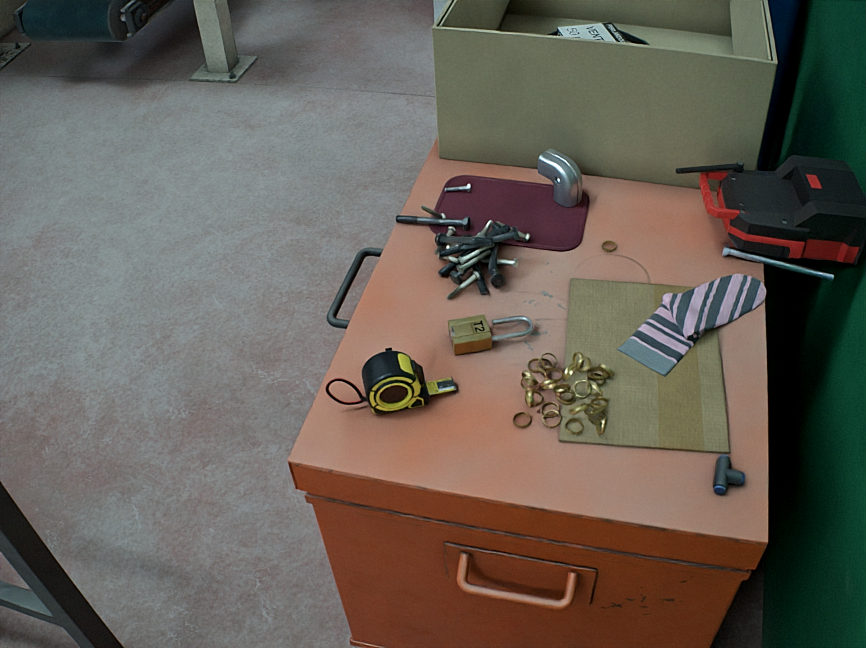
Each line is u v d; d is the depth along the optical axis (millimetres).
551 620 995
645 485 831
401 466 860
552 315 1010
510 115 1177
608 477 840
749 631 1317
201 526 1506
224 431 1667
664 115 1117
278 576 1430
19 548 958
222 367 1794
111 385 1765
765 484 823
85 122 2595
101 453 1632
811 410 1252
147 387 1758
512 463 858
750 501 809
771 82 1042
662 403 901
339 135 2442
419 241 1118
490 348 971
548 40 1083
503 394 924
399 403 900
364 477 854
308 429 898
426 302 1033
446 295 1041
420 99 2574
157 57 2903
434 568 969
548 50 1093
